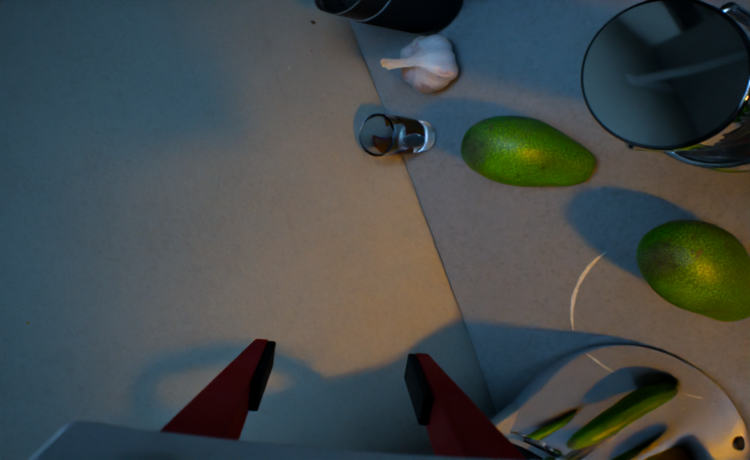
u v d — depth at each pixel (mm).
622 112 183
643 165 427
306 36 612
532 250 513
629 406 372
